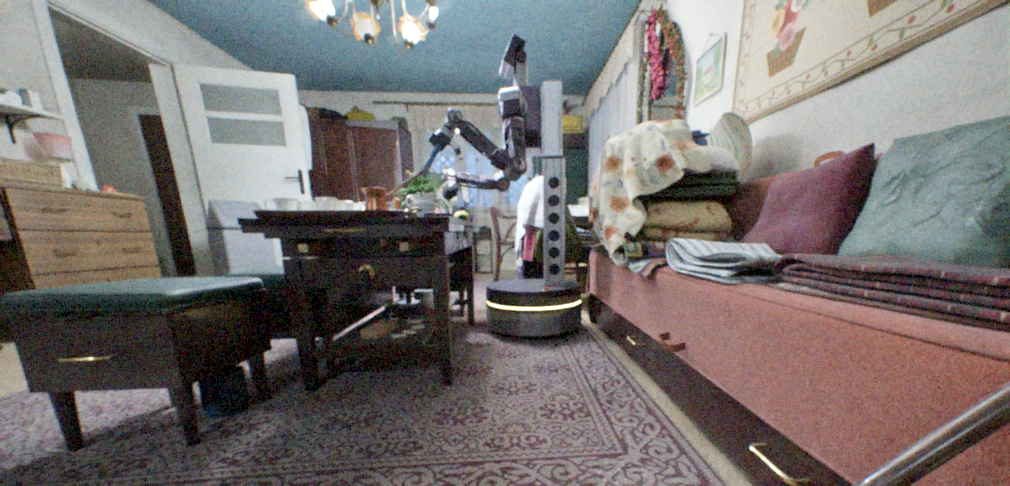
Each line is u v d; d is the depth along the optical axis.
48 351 0.931
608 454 0.937
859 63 1.237
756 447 0.747
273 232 1.108
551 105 1.852
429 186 1.721
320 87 4.806
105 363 0.938
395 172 4.631
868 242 0.898
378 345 1.321
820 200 1.102
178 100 3.455
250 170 3.600
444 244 1.265
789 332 0.625
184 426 0.990
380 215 1.128
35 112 2.257
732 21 1.928
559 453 0.944
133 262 2.493
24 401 1.314
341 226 1.120
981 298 0.430
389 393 1.311
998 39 0.930
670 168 1.450
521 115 1.677
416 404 1.224
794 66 1.515
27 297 0.896
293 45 3.771
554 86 1.835
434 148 1.489
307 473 0.877
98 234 2.307
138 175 4.980
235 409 1.175
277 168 3.636
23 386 1.460
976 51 0.969
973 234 0.717
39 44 2.475
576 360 1.626
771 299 0.681
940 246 0.755
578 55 4.000
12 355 1.837
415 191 1.723
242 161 3.575
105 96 4.793
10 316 0.906
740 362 0.764
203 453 0.970
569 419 1.115
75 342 0.927
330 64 4.167
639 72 3.594
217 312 1.053
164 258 5.193
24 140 2.375
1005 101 0.917
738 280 0.820
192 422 0.997
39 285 2.037
